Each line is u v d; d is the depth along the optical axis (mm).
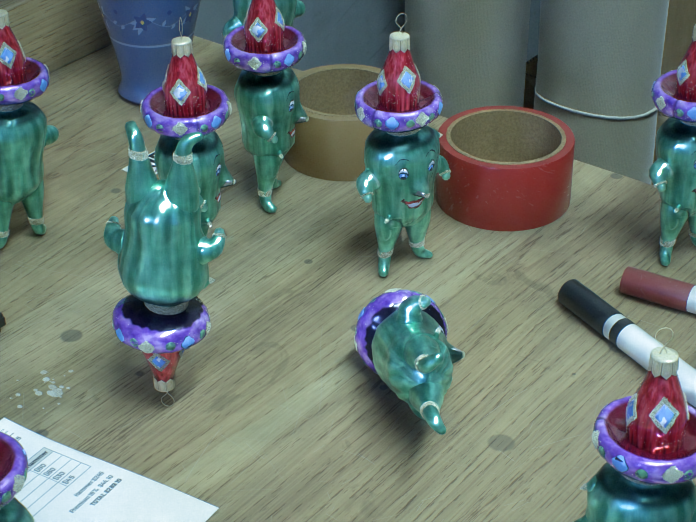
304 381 953
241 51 1048
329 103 1216
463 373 959
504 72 1676
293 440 906
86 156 1190
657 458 700
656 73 1597
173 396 941
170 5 1204
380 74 981
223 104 982
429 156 1001
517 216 1091
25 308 1020
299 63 1639
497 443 903
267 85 1065
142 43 1223
